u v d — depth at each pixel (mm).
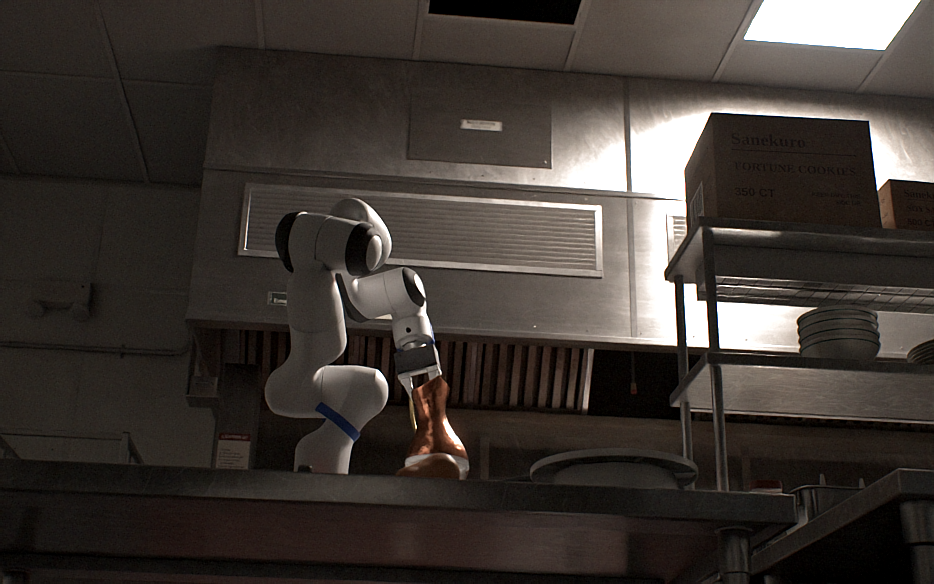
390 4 4612
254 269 4525
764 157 3019
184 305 5767
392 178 4718
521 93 4927
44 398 5531
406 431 5632
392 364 5520
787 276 2978
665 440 5718
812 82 5039
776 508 1873
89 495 1824
